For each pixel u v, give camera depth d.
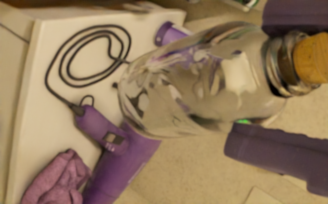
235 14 0.739
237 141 0.126
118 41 0.650
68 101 0.613
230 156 0.129
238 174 0.833
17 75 0.563
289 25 0.122
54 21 0.504
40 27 0.493
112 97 0.730
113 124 0.718
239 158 0.126
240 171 0.829
